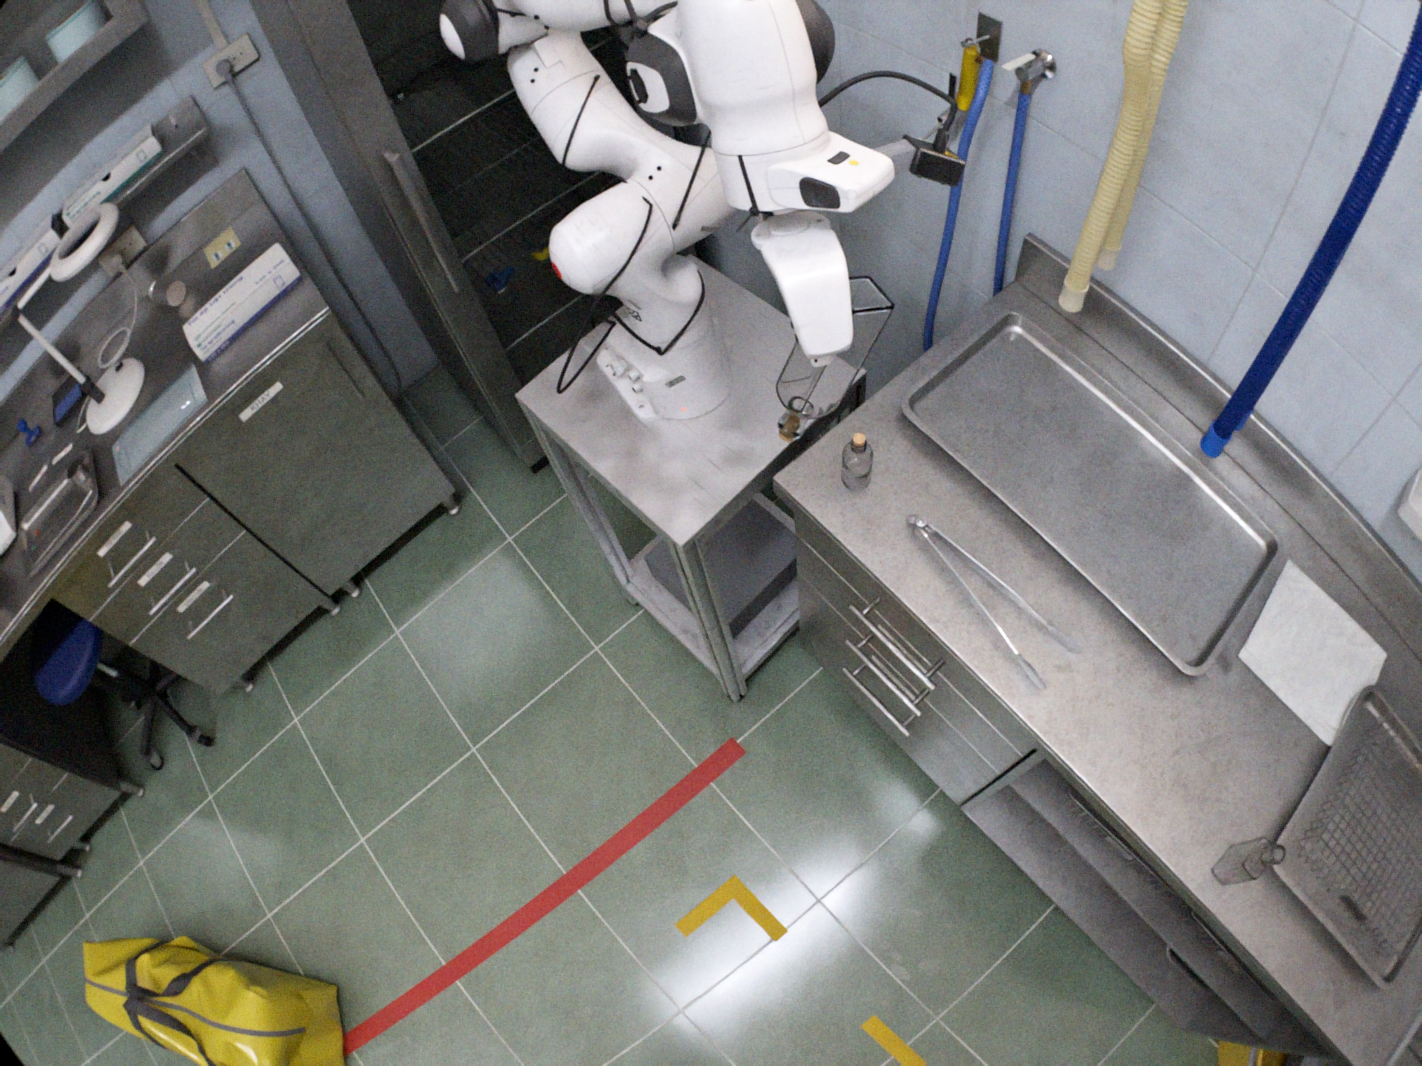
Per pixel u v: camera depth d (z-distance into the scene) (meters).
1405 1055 1.089
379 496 1.831
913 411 1.106
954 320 1.450
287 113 1.493
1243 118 0.680
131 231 1.352
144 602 1.443
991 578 0.974
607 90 0.865
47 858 1.564
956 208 1.086
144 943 1.469
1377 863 0.725
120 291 1.428
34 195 1.090
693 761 1.812
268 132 1.490
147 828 1.798
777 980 1.561
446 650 1.991
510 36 0.779
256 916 1.679
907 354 1.664
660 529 1.125
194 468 1.363
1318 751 0.821
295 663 2.010
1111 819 0.860
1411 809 0.744
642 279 0.931
